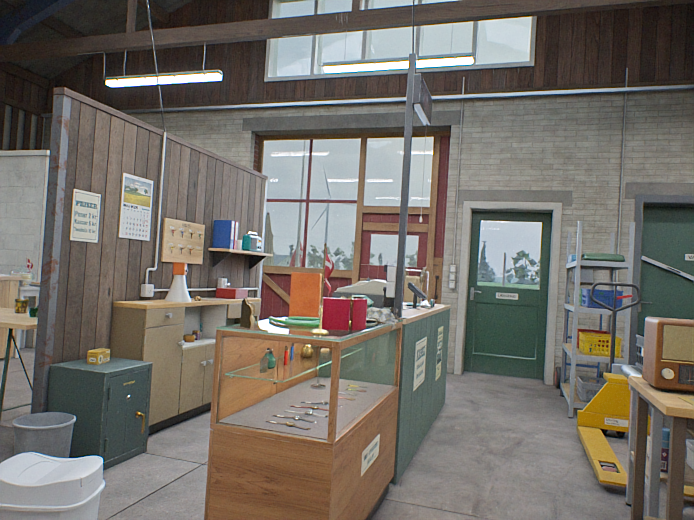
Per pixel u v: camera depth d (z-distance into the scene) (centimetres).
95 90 849.1
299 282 260.5
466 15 517.6
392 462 283.3
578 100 628.0
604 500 291.9
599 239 615.2
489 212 678.7
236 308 447.0
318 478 186.1
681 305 609.6
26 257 652.8
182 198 411.4
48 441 257.8
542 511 272.8
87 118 317.9
